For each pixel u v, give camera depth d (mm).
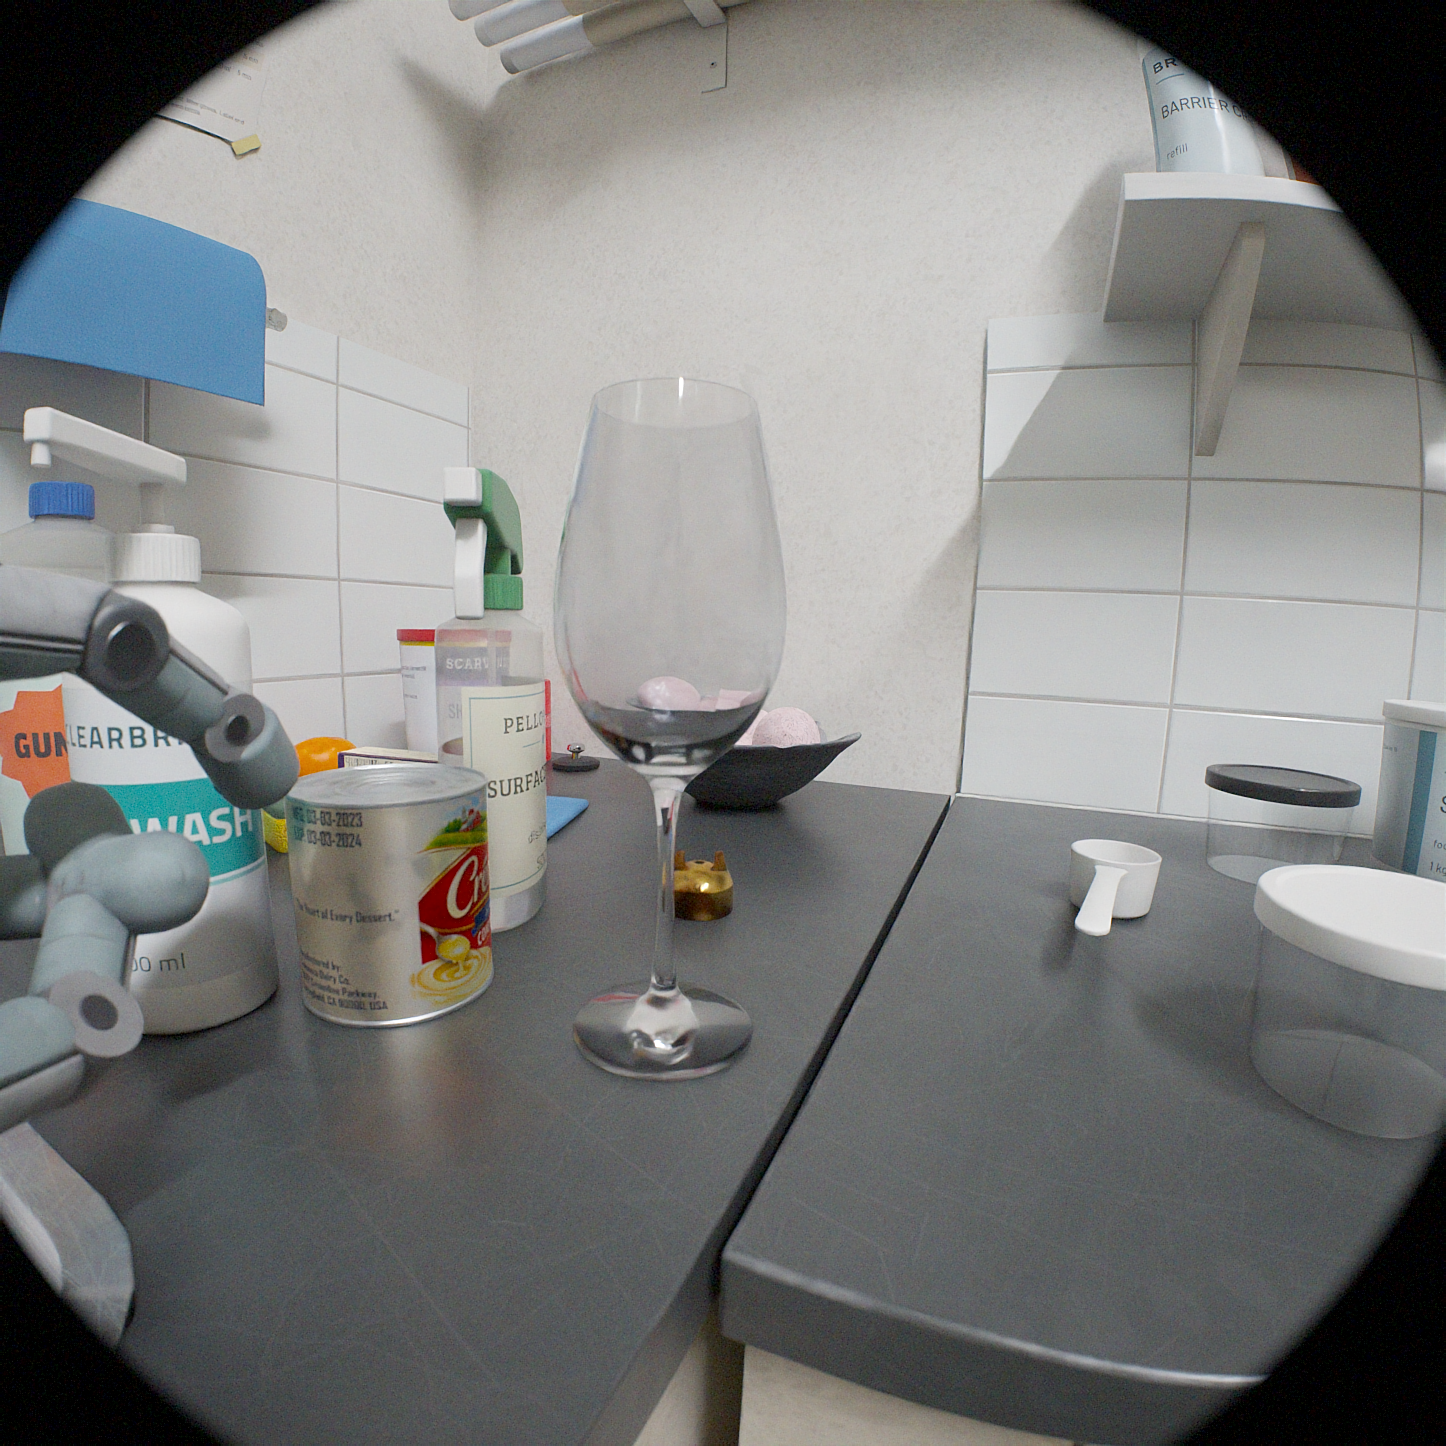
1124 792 651
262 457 643
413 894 270
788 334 727
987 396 651
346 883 262
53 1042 123
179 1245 160
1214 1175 194
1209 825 608
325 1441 116
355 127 675
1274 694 587
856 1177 201
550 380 851
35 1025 122
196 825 250
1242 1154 201
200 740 180
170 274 430
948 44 612
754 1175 210
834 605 749
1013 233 625
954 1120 227
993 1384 148
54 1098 122
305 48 591
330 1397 127
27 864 159
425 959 276
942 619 706
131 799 236
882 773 752
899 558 715
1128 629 631
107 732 231
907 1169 204
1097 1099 235
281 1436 115
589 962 335
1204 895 433
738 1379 295
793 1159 209
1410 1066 235
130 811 237
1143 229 441
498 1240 175
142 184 493
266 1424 117
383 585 794
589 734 898
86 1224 156
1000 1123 224
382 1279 159
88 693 229
